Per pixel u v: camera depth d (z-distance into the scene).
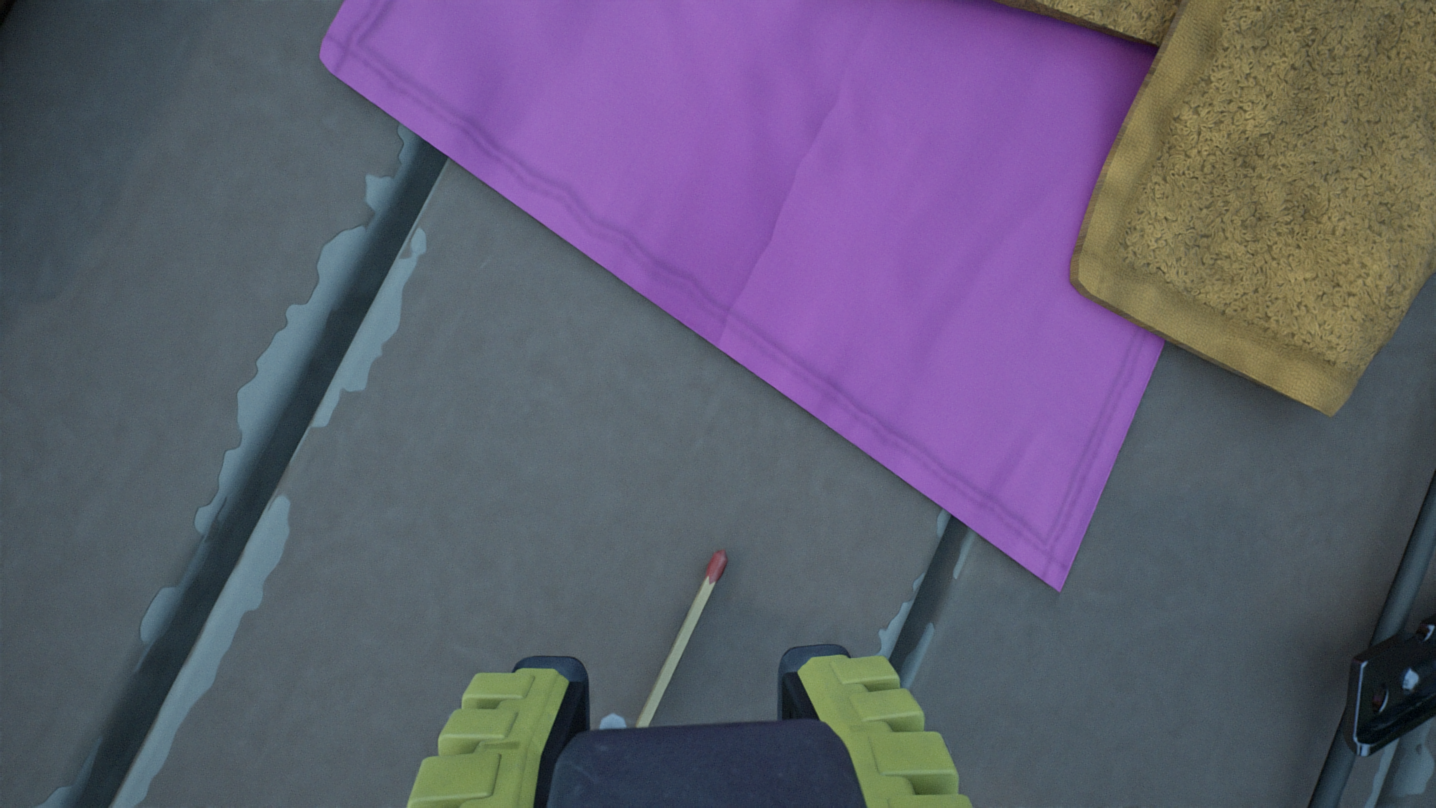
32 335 0.168
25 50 0.169
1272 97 0.201
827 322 0.197
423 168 0.198
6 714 0.166
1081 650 0.214
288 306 0.178
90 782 0.175
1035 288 0.208
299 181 0.179
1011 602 0.211
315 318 0.180
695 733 0.065
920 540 0.205
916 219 0.202
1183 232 0.210
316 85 0.180
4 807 0.166
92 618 0.170
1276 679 0.226
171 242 0.174
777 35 0.196
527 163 0.184
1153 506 0.219
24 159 0.168
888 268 0.201
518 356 0.186
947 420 0.203
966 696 0.208
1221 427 0.224
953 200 0.204
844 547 0.201
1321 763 0.228
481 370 0.185
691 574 0.194
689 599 0.193
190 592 0.180
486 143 0.182
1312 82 0.201
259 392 0.177
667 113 0.190
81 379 0.170
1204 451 0.222
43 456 0.168
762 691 0.196
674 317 0.194
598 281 0.190
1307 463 0.229
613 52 0.188
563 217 0.185
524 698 0.142
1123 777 0.216
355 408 0.179
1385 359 0.235
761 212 0.194
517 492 0.186
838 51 0.199
